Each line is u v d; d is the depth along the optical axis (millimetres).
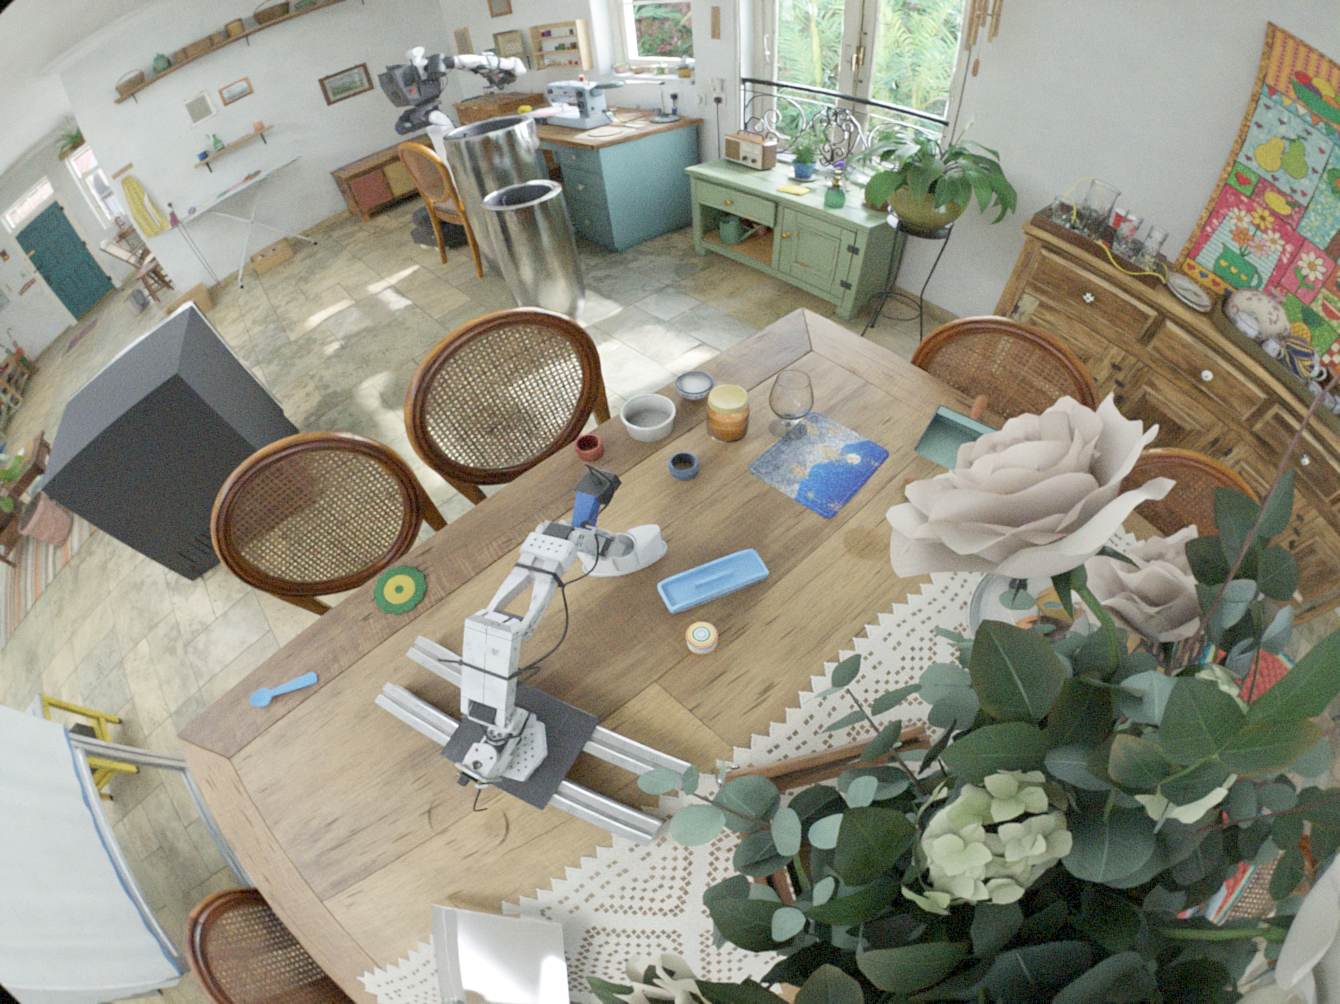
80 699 1266
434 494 1816
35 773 410
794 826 205
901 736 530
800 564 783
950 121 1431
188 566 1563
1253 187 703
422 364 855
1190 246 1042
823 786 255
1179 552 214
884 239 1913
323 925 450
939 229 1435
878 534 802
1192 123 743
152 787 1109
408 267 2800
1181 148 852
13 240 2128
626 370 2114
